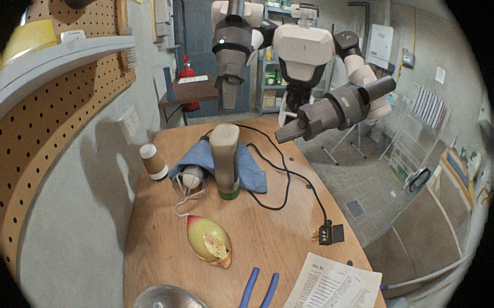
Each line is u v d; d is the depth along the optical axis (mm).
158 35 581
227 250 273
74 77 143
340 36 454
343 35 445
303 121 278
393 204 1188
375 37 1331
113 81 277
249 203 381
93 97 208
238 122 691
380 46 1325
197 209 366
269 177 446
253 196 391
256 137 601
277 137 297
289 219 342
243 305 191
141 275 225
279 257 274
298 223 332
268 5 1568
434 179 406
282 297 207
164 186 417
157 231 312
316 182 426
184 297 198
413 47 842
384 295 457
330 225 319
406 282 297
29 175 62
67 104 137
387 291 449
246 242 303
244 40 269
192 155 393
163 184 422
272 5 1569
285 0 1514
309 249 281
